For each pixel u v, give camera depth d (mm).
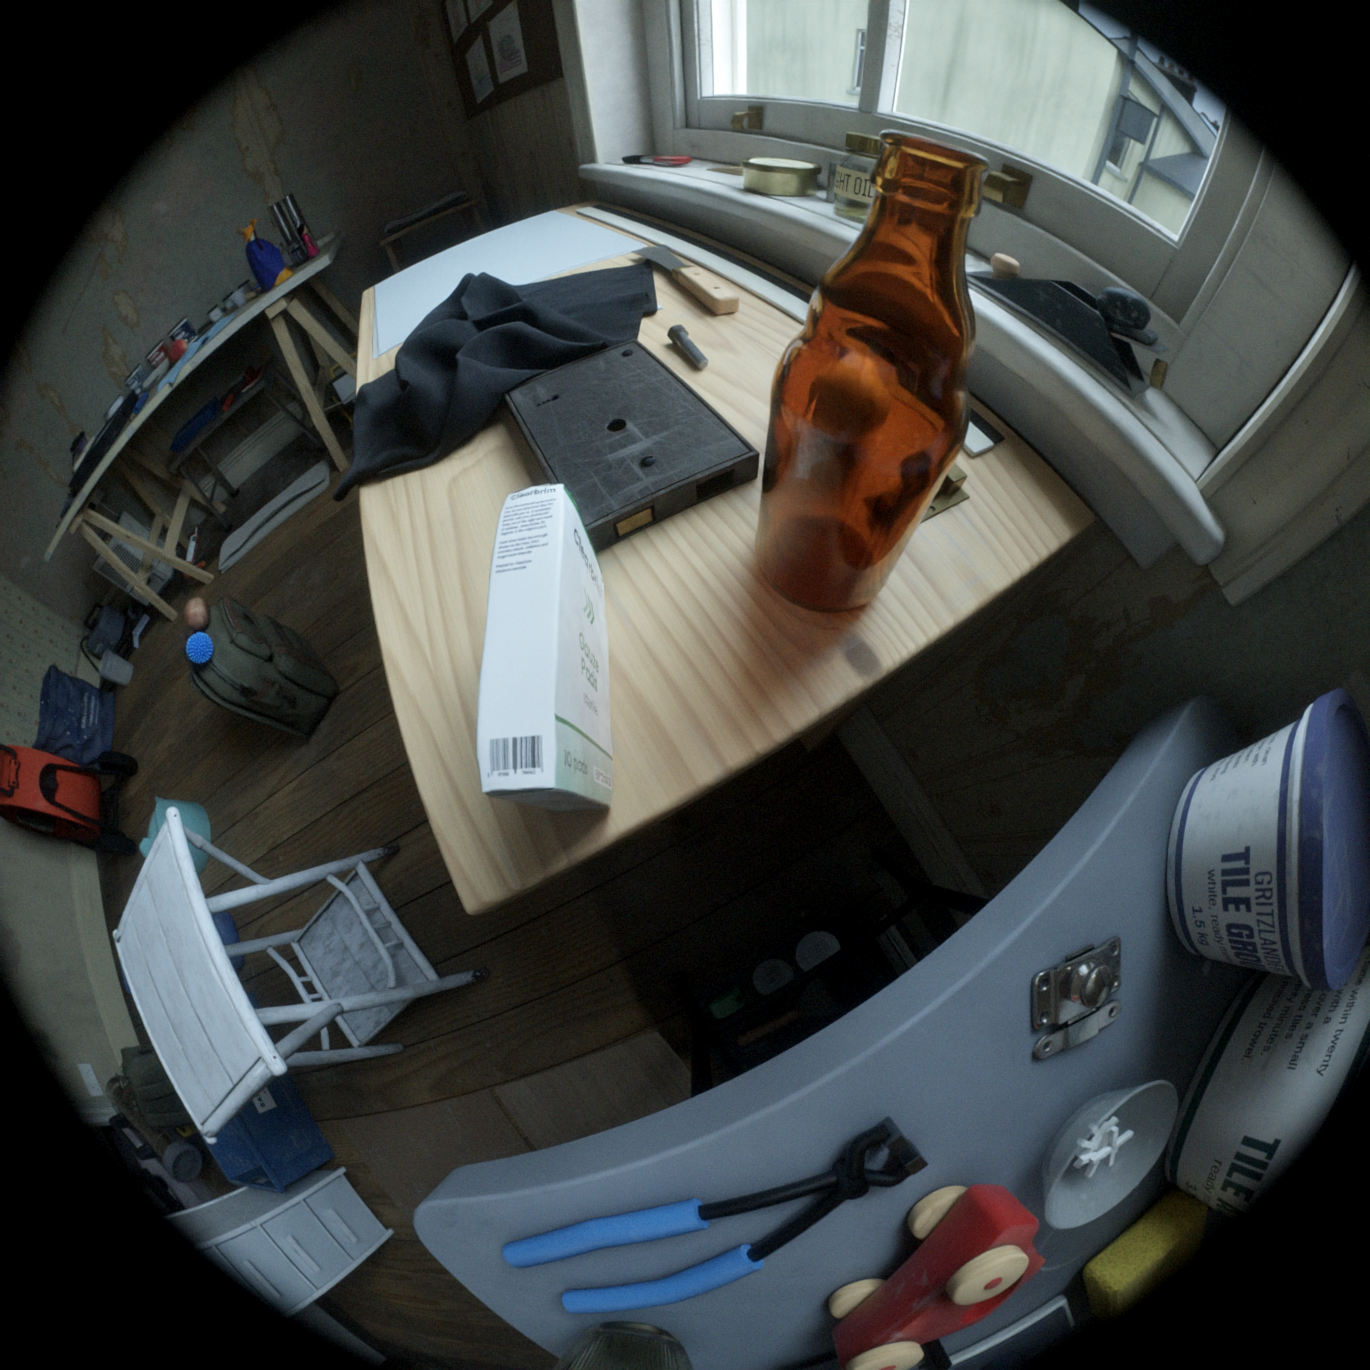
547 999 776
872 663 198
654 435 228
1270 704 157
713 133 375
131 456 808
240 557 1257
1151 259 145
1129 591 255
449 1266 78
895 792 814
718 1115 141
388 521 241
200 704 1035
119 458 755
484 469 251
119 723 1013
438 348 252
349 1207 403
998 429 259
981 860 652
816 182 310
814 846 886
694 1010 625
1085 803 207
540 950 816
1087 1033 124
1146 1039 117
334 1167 508
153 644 1153
